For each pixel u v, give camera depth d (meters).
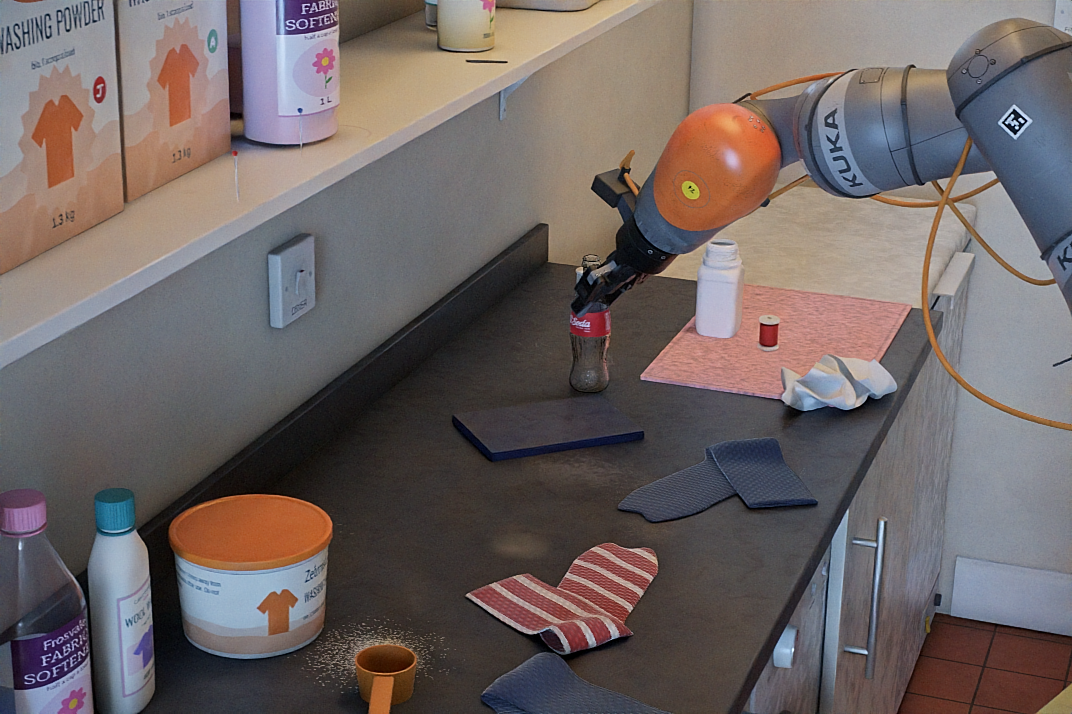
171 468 2.047
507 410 2.446
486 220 2.827
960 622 3.909
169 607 1.965
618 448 2.368
